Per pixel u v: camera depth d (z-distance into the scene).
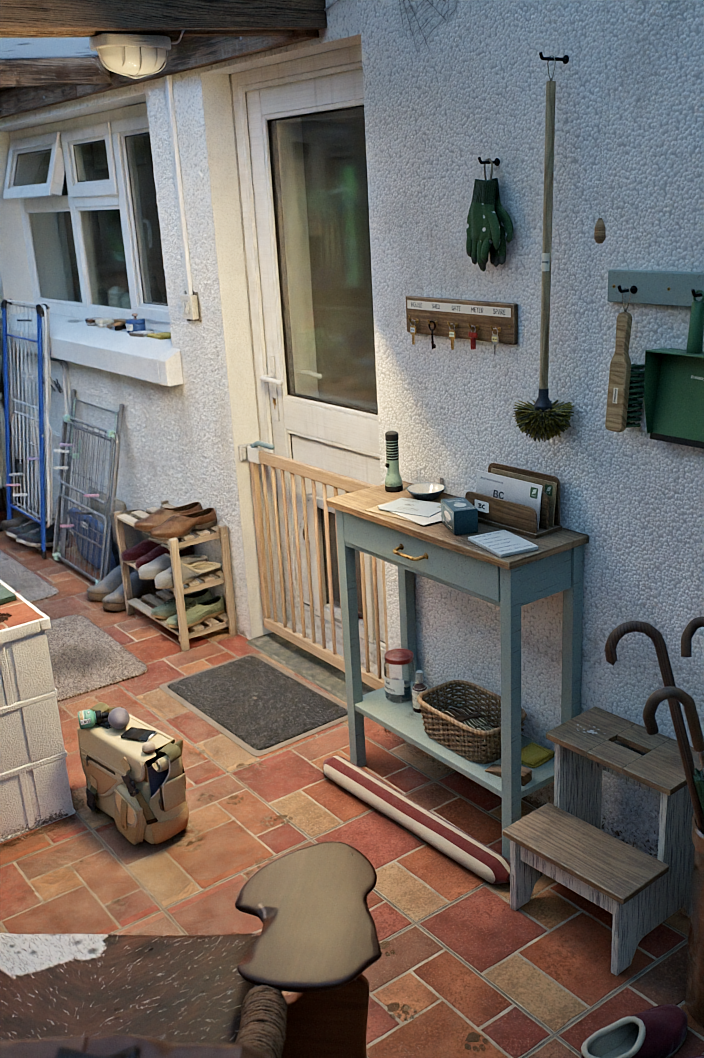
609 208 2.253
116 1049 1.064
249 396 3.865
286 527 3.779
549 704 2.782
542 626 2.733
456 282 2.695
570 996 2.244
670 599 2.366
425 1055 2.112
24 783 2.899
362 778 3.003
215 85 3.507
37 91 4.459
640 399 2.304
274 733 3.388
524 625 2.790
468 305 2.652
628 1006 2.209
